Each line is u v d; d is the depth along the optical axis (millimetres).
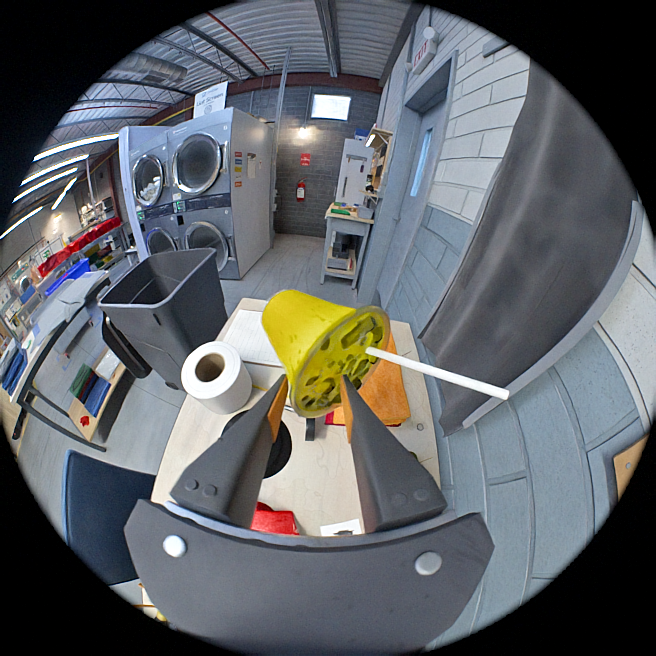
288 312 136
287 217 3329
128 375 992
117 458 519
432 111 532
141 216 1350
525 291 173
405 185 1145
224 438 57
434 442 384
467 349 309
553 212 91
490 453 209
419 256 674
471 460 247
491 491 160
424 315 605
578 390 80
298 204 3124
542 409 136
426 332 489
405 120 735
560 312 108
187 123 695
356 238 2638
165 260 834
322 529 229
